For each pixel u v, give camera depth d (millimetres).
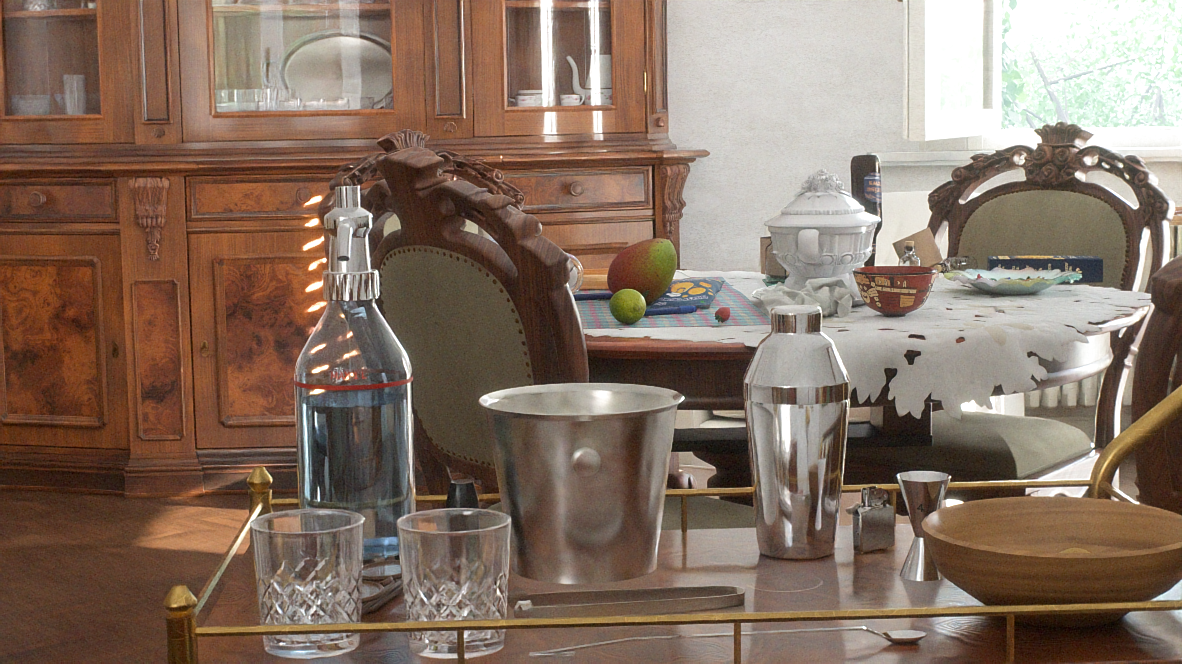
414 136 4407
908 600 1471
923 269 3313
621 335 3085
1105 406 3914
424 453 3190
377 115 5817
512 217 2784
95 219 5791
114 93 5781
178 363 5801
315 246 5798
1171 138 6391
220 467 5847
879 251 5631
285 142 5811
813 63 6315
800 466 1584
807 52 6310
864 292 3253
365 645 1375
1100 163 4015
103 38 5762
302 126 5812
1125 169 3965
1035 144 6375
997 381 3027
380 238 3121
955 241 4193
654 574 1564
